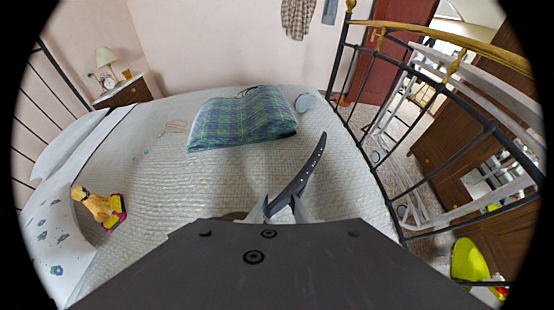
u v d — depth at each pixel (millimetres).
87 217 143
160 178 268
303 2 798
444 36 104
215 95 550
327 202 262
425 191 834
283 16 945
